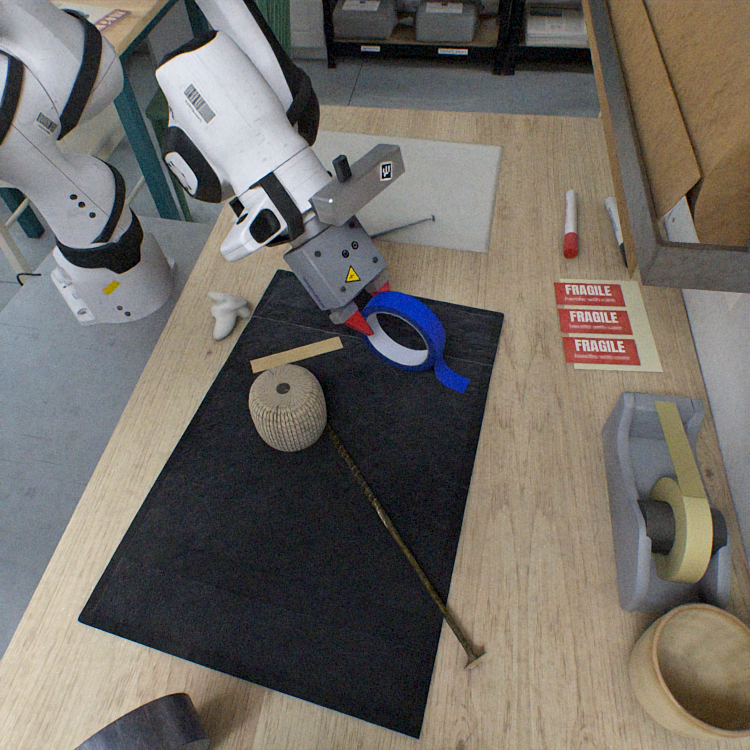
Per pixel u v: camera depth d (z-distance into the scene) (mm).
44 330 904
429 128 970
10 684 473
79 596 515
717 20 370
